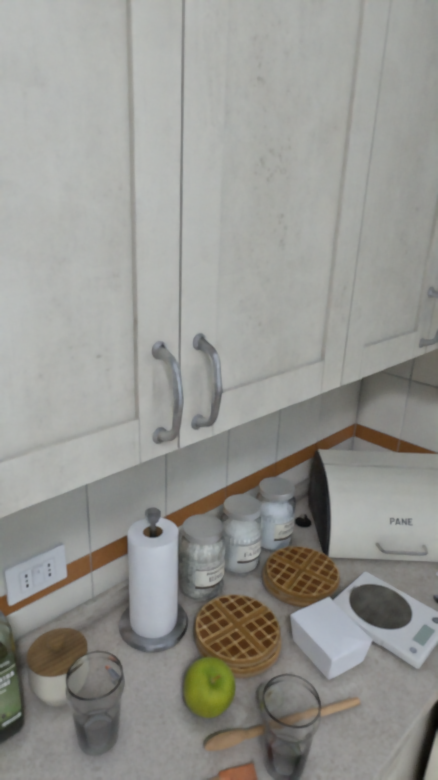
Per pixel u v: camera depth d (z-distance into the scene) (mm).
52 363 509
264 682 966
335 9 648
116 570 1119
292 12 600
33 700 916
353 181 764
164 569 986
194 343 624
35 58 421
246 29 561
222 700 858
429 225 993
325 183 732
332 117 702
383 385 1617
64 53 436
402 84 797
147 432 615
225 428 717
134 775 803
